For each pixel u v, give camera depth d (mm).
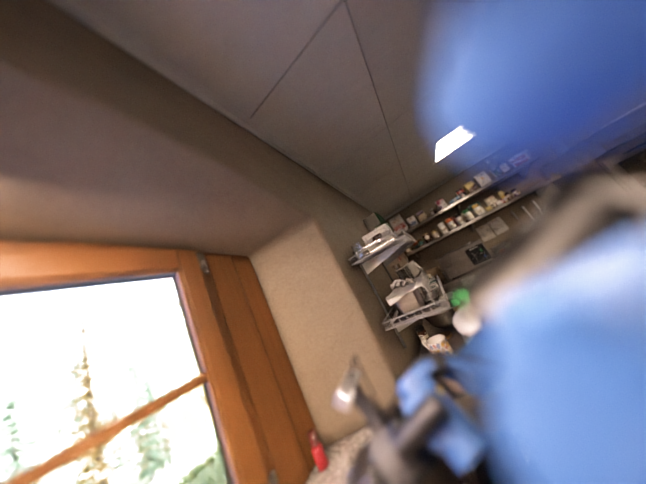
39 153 358
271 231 851
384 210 2992
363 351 775
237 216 711
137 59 511
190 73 618
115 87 413
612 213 146
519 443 73
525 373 78
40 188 382
